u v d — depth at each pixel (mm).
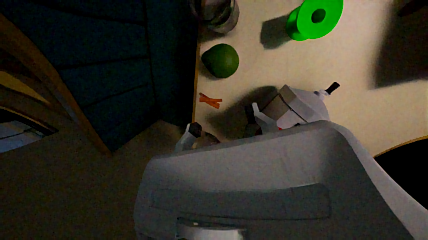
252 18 225
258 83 300
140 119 779
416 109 213
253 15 221
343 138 53
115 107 575
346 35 188
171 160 111
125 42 501
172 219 72
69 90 366
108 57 458
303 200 50
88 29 355
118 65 516
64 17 298
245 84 313
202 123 449
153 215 81
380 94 218
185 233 53
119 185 536
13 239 345
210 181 79
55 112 827
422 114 215
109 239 368
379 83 208
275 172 63
